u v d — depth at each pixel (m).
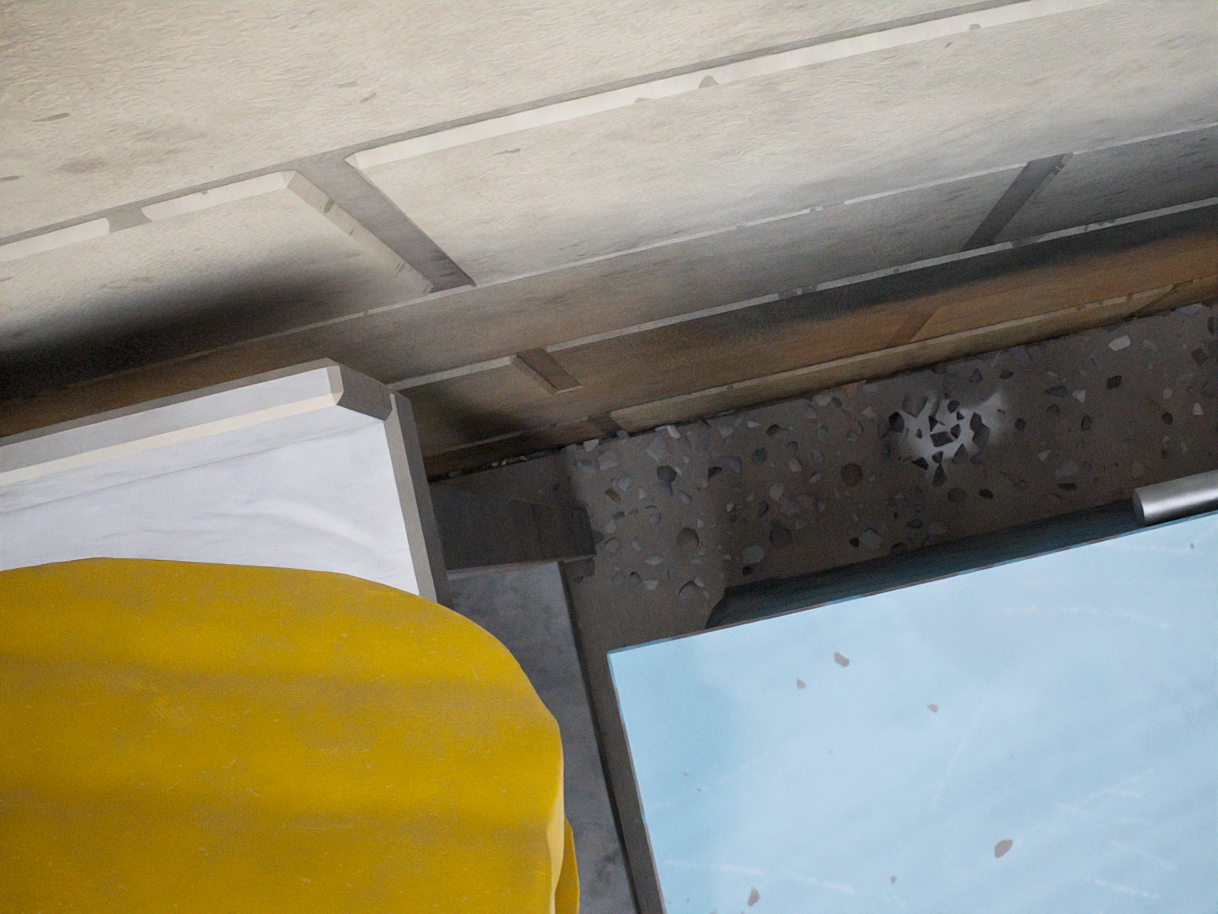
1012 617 0.458
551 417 1.135
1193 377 1.366
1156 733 0.454
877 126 0.467
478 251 0.520
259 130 0.348
